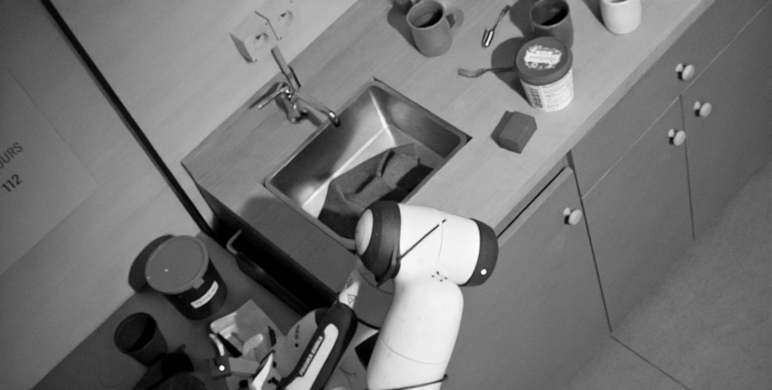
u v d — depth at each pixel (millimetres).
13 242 1947
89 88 2095
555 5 2306
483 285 2250
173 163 2337
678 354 2860
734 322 2871
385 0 2524
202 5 2190
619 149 2381
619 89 2254
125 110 2133
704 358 2836
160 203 2366
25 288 2219
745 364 2800
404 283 1624
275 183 2353
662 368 2849
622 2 2239
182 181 2380
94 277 2335
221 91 2335
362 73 2441
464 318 2260
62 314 2322
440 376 1648
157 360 2305
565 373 2751
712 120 2644
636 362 2876
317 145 2391
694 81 2477
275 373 1977
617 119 2311
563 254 2433
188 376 2220
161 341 2292
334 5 2448
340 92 2425
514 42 2382
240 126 2393
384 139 2502
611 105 2262
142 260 2410
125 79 2144
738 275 2944
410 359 1612
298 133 2388
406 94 2374
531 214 2248
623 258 2665
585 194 2376
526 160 2196
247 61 2346
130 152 2241
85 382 2330
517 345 2489
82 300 2342
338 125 2247
